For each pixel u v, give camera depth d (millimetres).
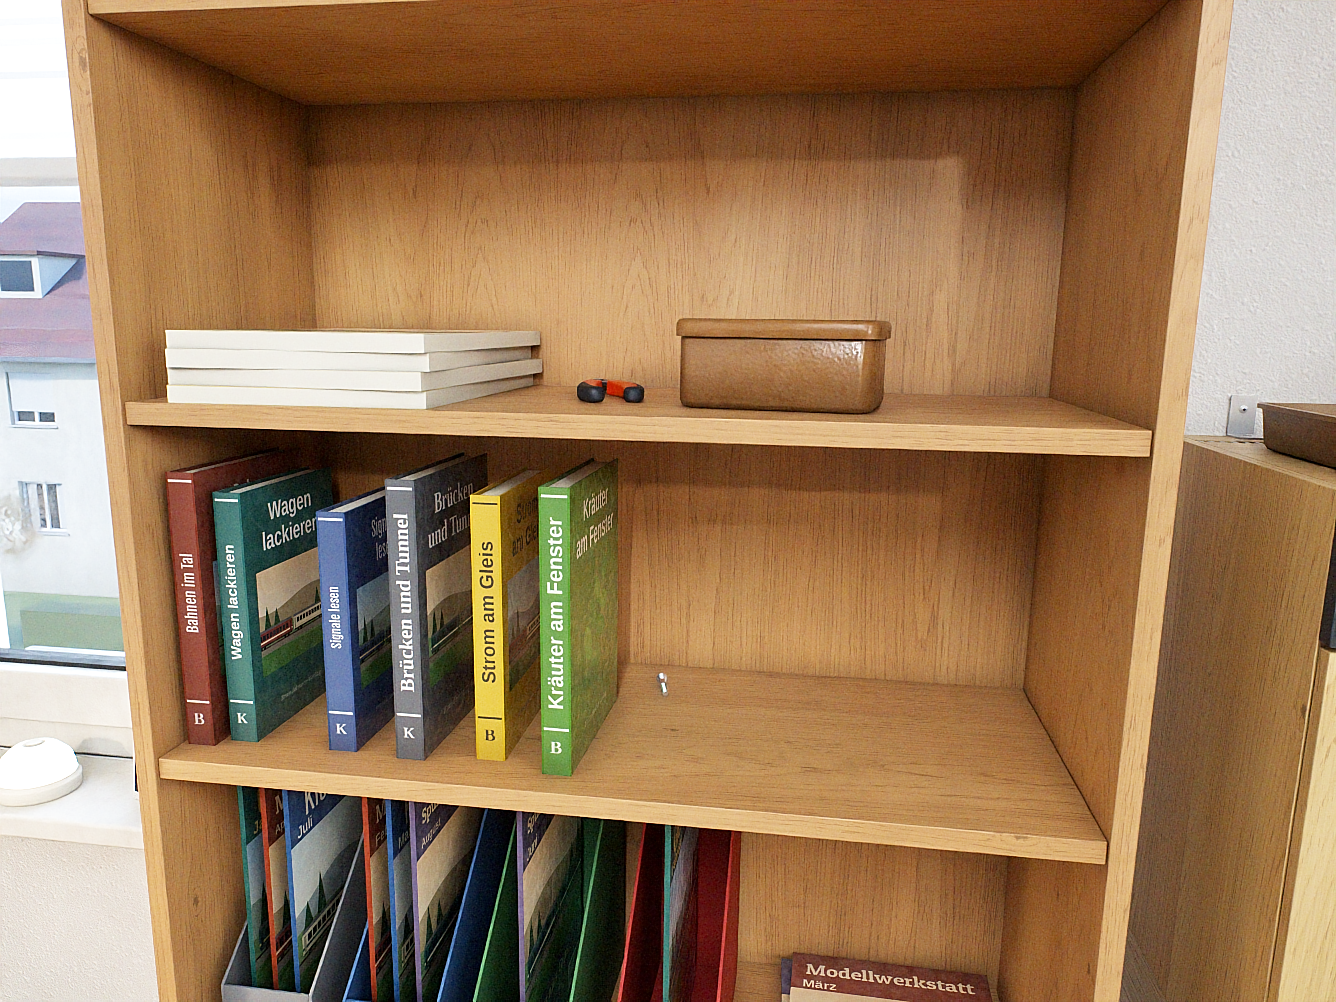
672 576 1035
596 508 837
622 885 1080
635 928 917
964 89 896
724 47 770
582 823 1081
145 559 791
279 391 739
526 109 968
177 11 696
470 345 807
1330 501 639
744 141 941
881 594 1004
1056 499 895
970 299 936
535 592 895
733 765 817
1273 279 914
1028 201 912
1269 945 696
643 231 972
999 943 1055
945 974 1058
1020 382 943
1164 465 644
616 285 987
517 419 712
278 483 865
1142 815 964
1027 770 815
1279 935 683
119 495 770
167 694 825
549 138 970
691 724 899
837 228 943
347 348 724
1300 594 673
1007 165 909
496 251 999
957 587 990
